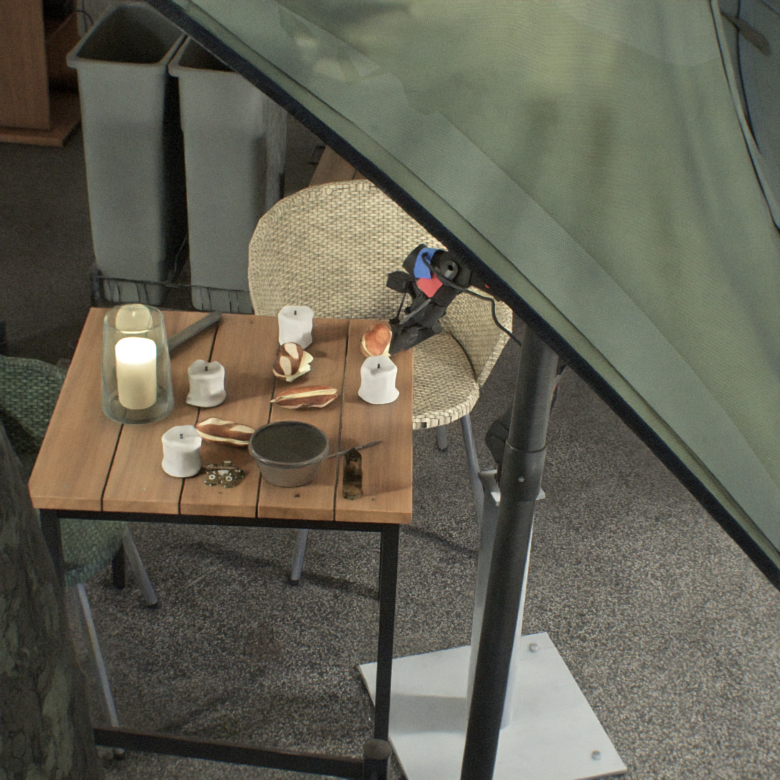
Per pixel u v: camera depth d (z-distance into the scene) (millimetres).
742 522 1764
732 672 3718
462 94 1770
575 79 1795
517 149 1784
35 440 3574
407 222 4071
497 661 2367
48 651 1711
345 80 1755
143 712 3526
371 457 3080
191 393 3200
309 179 5885
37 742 1711
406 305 4143
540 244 1764
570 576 3992
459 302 4074
